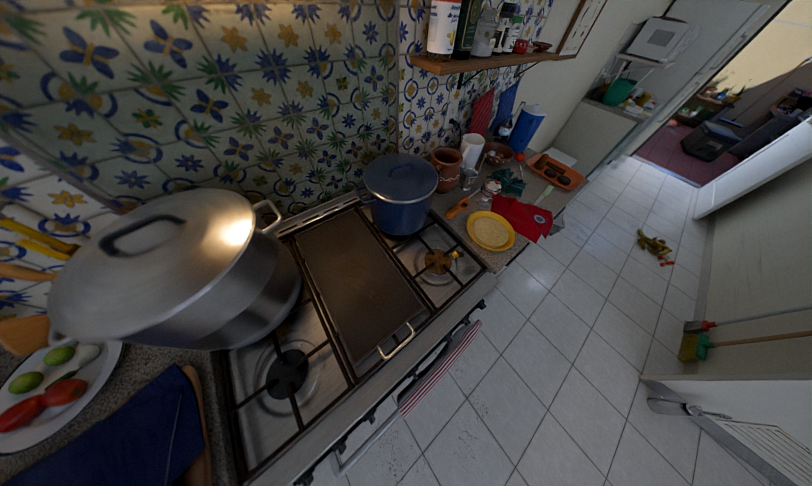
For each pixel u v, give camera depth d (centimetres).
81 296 23.9
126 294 24.5
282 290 44.1
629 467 94.9
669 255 185.6
